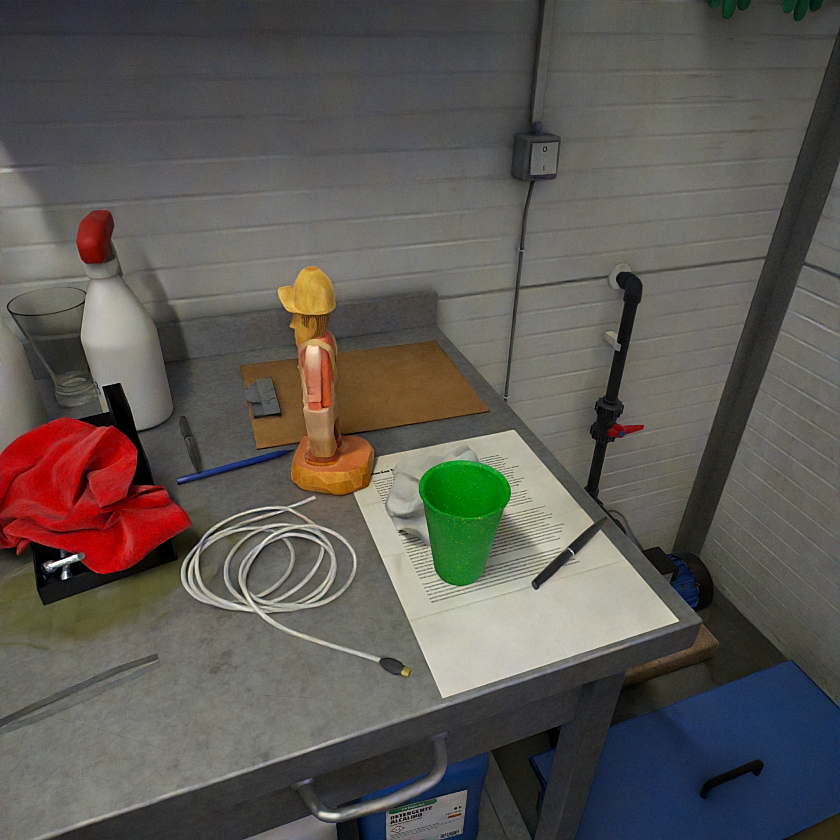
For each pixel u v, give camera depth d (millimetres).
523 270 1164
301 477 738
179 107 848
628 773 1186
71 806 453
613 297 1269
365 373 979
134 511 617
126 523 608
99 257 723
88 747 489
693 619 602
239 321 1008
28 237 865
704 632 1599
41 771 473
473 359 1229
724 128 1155
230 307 1012
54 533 601
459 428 864
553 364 1305
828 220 1264
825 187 1257
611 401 1332
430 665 555
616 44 1007
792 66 1137
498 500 611
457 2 898
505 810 1085
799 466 1427
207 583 627
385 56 902
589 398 1391
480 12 915
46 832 439
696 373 1468
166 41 806
